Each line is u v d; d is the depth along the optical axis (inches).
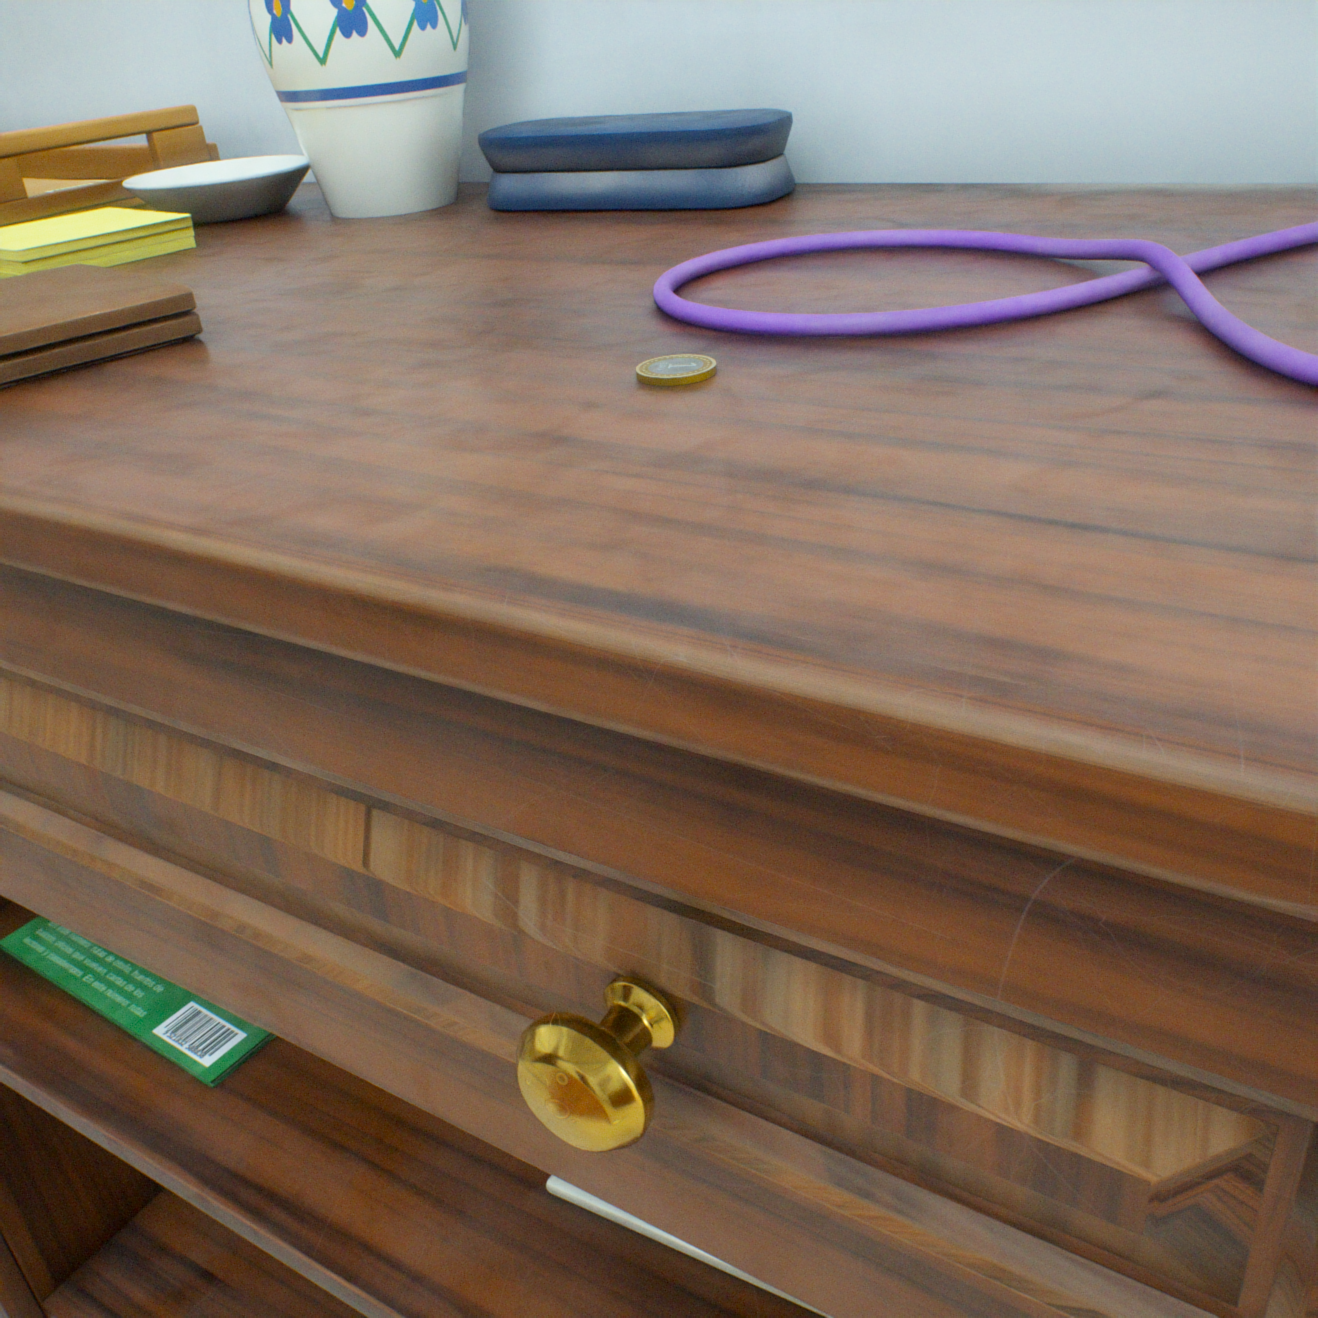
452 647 9.61
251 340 17.24
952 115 23.66
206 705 12.99
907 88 23.88
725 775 9.32
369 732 11.60
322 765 12.30
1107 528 9.36
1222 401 11.64
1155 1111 8.86
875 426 11.85
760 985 10.49
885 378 13.17
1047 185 22.76
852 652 8.02
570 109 28.03
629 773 9.90
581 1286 20.55
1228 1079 8.11
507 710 10.36
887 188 23.99
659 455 11.65
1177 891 7.66
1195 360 12.81
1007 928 8.52
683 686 8.47
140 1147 23.89
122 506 11.67
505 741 10.56
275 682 12.08
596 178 24.21
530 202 24.97
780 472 10.99
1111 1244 9.70
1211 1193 8.87
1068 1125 9.21
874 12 23.57
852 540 9.57
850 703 7.78
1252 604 8.13
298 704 12.03
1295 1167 8.51
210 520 11.14
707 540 9.80
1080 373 12.75
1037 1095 9.31
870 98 24.34
